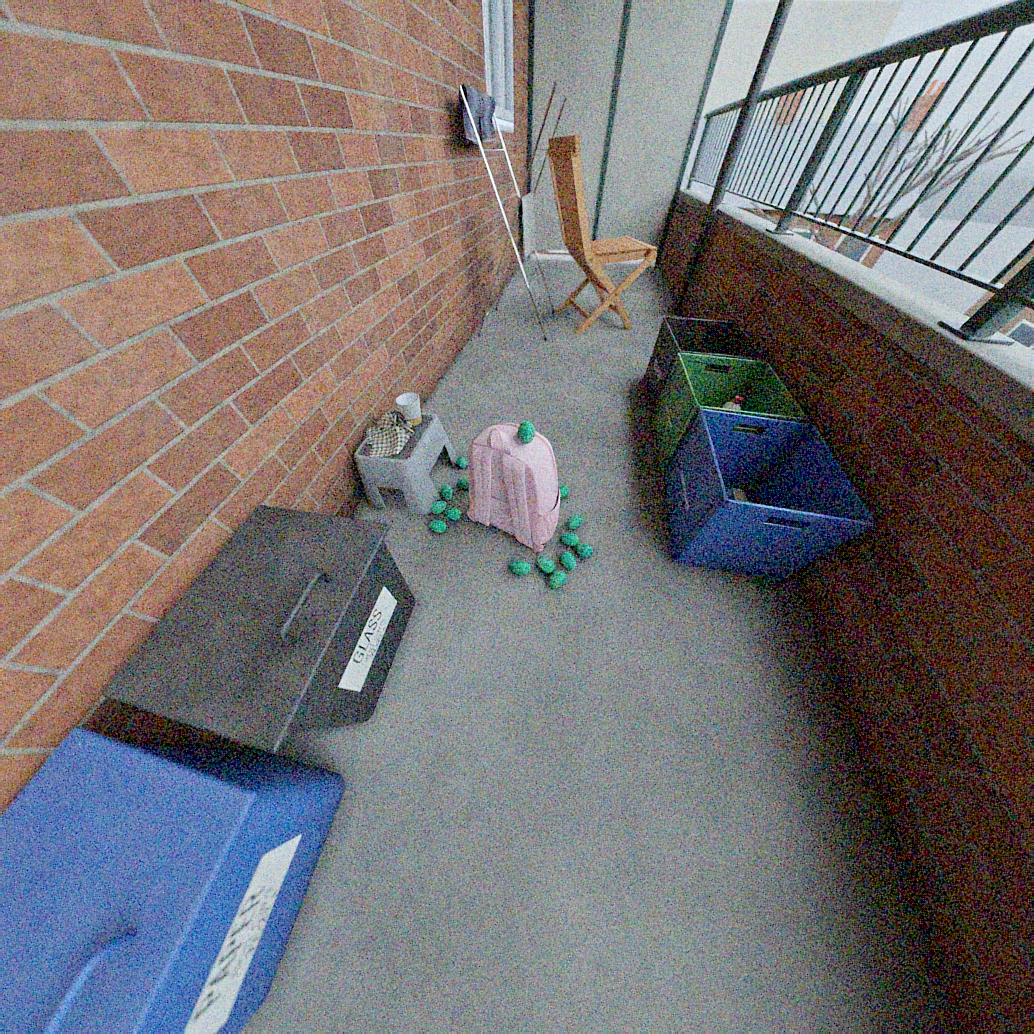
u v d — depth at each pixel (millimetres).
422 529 1042
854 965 460
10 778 375
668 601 874
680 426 1043
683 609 859
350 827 587
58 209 350
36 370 359
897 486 652
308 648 468
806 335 984
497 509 939
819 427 893
